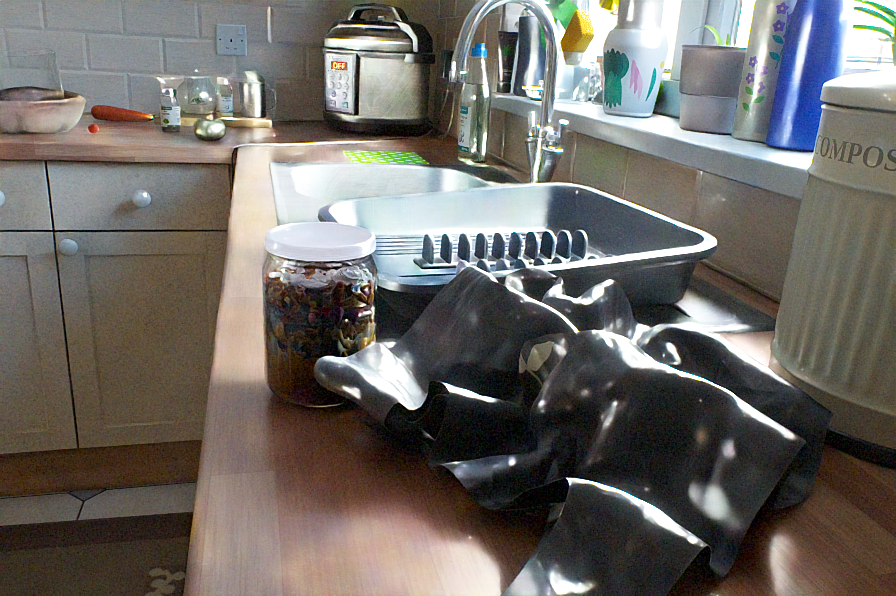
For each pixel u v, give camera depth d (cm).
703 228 94.9
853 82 47.5
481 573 36.4
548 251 87.2
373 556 37.1
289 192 121.4
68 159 160.9
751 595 36.0
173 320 180.3
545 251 87.8
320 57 222.9
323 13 219.2
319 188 150.4
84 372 178.4
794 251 54.4
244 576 35.2
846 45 85.8
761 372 48.2
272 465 44.4
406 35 198.5
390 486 43.1
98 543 172.8
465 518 40.6
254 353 59.9
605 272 70.6
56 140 161.4
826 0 84.1
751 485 37.8
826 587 36.9
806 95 87.0
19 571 162.5
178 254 175.4
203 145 167.3
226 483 42.4
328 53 199.5
